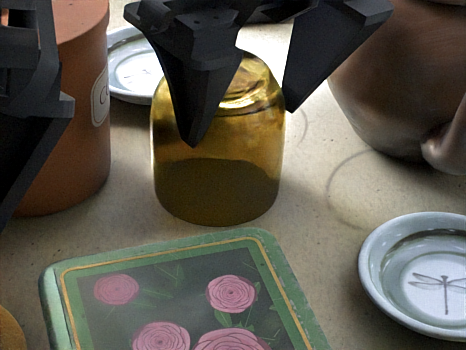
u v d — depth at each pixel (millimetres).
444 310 523
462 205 606
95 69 553
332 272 555
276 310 437
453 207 604
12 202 299
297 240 576
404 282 539
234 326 429
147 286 446
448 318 518
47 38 257
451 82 571
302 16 571
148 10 460
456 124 543
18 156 302
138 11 465
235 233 478
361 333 519
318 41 566
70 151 565
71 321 428
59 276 450
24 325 516
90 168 586
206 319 431
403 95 581
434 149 574
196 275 453
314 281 549
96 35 538
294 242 574
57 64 257
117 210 591
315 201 604
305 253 567
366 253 535
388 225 553
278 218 591
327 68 565
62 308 434
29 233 573
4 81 270
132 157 633
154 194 605
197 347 418
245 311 436
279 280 452
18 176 294
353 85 600
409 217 559
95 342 419
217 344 420
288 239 576
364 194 611
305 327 430
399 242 556
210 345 420
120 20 772
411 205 604
